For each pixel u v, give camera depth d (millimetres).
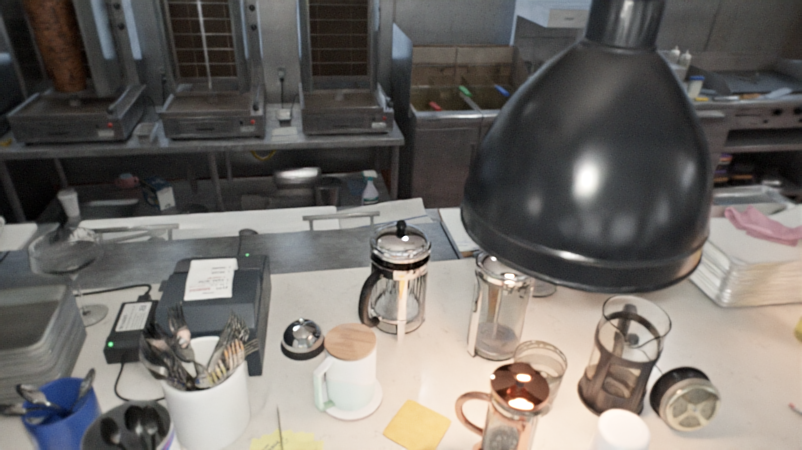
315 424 832
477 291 904
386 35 3527
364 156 3940
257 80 3258
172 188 3250
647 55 496
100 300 1069
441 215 1897
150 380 895
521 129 524
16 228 1653
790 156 4007
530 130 515
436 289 1146
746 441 837
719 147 3415
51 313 877
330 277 1168
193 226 1705
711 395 806
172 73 2789
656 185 478
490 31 3649
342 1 3134
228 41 3119
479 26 3617
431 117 3007
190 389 801
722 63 3953
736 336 1053
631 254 492
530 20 3491
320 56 3270
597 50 503
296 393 884
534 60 3637
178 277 916
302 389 892
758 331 1069
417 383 913
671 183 482
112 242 1592
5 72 2990
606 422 679
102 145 2776
